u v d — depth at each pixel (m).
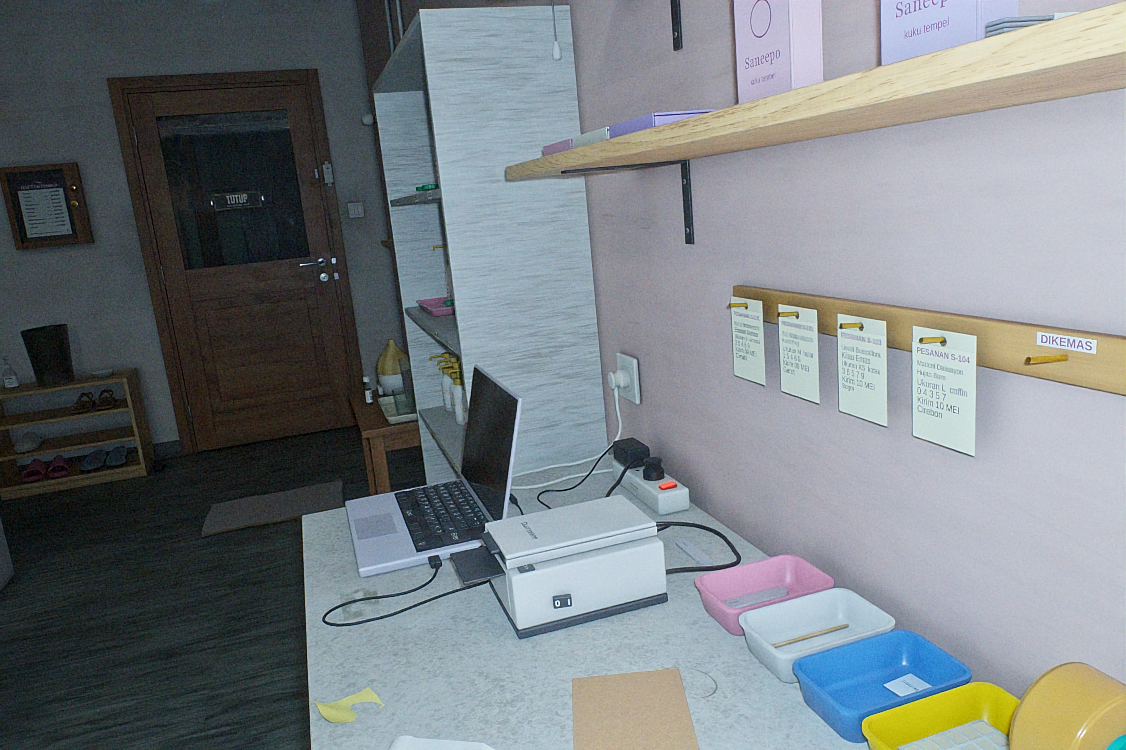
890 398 0.832
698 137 0.678
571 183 1.569
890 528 0.865
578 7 1.470
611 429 1.653
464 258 1.530
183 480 4.279
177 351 4.654
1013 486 0.700
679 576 1.061
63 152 4.314
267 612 2.724
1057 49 0.360
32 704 2.310
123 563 3.256
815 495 0.990
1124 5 0.329
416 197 1.818
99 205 4.408
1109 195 0.578
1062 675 0.568
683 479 1.353
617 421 1.612
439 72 1.458
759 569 0.991
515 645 0.934
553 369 1.624
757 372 1.022
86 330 4.492
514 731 0.782
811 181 0.901
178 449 4.747
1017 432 0.687
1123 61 0.372
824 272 0.904
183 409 4.706
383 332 4.997
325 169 4.702
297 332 4.845
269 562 3.127
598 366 1.653
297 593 2.842
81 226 4.345
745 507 1.164
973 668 0.779
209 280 4.642
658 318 1.348
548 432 1.644
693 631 0.927
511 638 0.950
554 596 0.941
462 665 0.904
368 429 2.498
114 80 4.319
